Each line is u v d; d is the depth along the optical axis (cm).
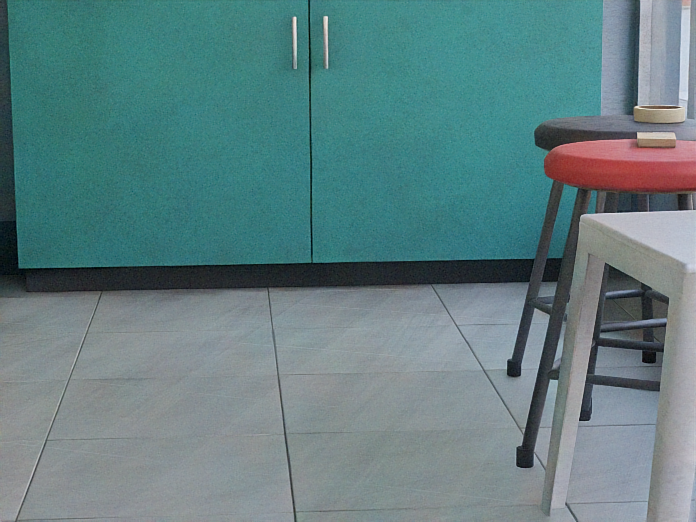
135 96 387.7
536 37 392.1
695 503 244.6
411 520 238.1
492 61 392.4
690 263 195.4
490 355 335.6
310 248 397.4
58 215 391.5
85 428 285.4
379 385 312.9
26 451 272.3
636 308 379.0
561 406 236.4
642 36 419.6
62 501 247.2
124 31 384.8
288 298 392.6
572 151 258.0
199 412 295.1
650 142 259.6
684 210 250.4
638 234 215.6
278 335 354.3
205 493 250.7
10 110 415.8
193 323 366.5
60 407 298.8
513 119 395.3
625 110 427.4
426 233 398.8
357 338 351.1
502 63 392.7
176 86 388.0
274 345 346.1
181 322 367.6
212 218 394.3
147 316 373.8
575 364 237.9
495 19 390.6
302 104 390.9
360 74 390.7
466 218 398.8
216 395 306.4
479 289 401.7
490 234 400.0
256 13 386.3
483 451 270.8
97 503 246.3
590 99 395.8
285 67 389.1
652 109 297.5
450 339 349.7
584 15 392.0
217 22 386.0
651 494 200.9
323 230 396.8
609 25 423.0
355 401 301.7
